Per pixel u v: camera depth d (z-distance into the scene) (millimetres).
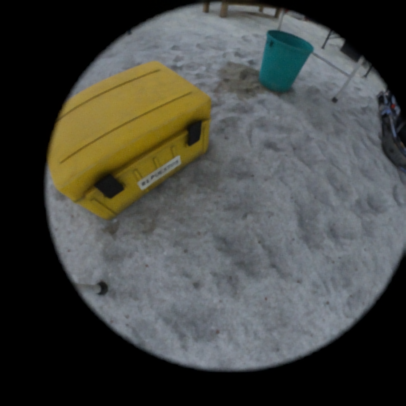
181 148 523
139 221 505
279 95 960
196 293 441
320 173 722
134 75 476
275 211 599
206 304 432
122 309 386
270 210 598
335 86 1195
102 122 370
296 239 562
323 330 432
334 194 681
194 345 377
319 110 967
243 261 502
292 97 978
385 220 666
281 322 435
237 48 1214
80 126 355
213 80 928
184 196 570
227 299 446
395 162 848
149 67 508
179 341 376
